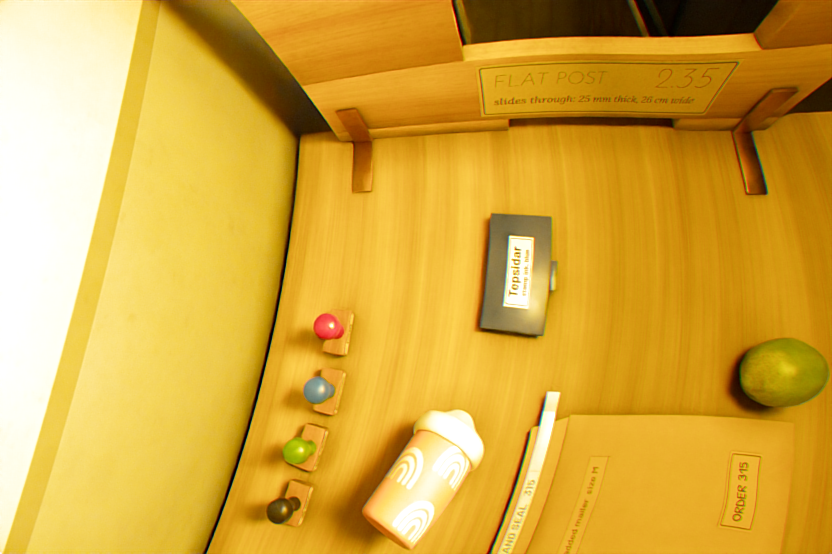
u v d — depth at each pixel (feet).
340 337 1.307
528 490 0.551
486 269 0.956
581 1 0.835
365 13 0.881
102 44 1.109
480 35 1.844
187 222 1.312
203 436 1.424
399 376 1.130
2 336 0.960
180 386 1.325
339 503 1.133
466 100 0.952
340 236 1.466
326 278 1.472
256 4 1.032
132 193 1.173
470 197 1.051
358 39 0.983
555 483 0.463
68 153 1.050
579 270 0.623
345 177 1.501
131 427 1.204
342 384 1.270
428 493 0.718
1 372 0.960
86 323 1.093
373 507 0.827
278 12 1.027
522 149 0.880
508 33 1.642
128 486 1.214
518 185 0.888
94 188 1.097
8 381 0.971
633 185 0.406
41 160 1.007
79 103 1.067
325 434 1.245
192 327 1.344
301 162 1.689
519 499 0.567
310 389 1.201
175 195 1.276
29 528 1.014
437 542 0.774
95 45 1.095
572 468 0.419
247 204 1.521
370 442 1.134
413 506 0.727
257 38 1.598
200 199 1.349
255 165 1.556
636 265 0.378
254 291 1.569
